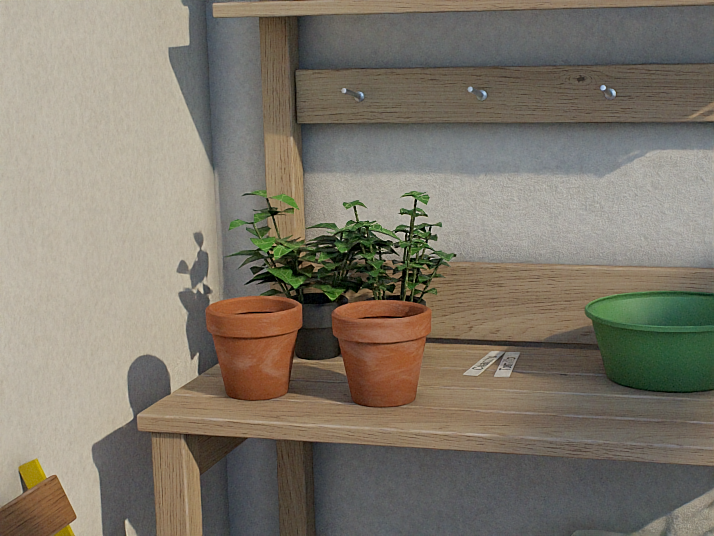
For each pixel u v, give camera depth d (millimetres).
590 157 1904
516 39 1904
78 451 1703
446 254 1871
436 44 1935
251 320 1662
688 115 1829
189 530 1677
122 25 1782
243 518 2138
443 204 1970
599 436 1527
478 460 2019
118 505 1803
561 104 1871
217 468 2097
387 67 1959
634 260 1911
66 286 1666
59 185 1645
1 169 1529
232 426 1627
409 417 1614
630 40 1864
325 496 2094
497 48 1913
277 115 1966
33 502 1520
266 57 1956
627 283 1887
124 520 1820
